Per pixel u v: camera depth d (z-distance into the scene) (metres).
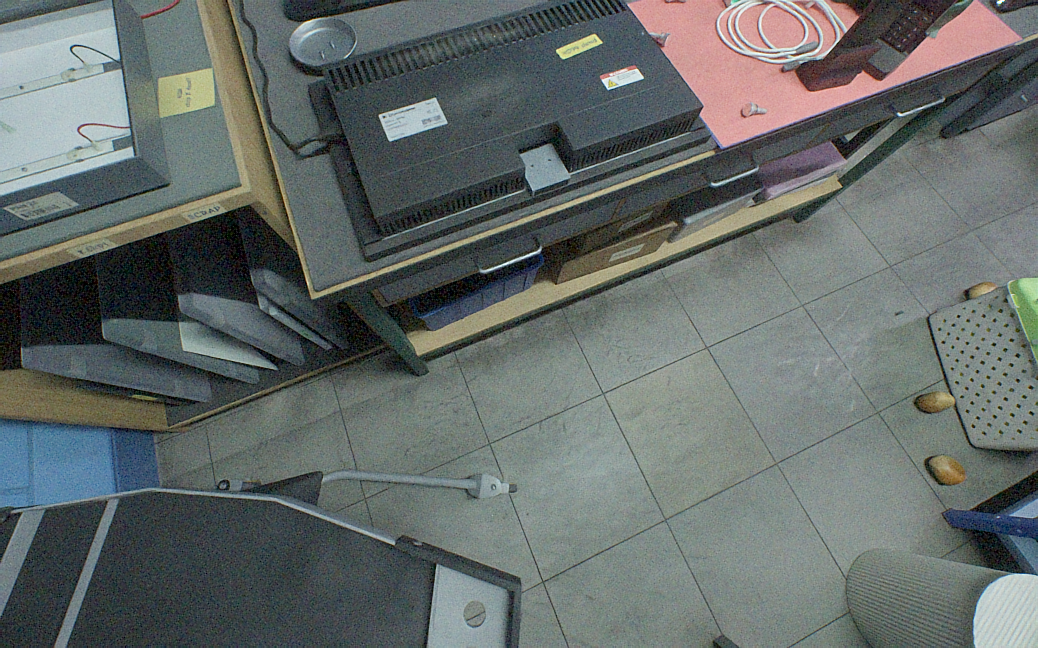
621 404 1.285
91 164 0.515
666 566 1.136
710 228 1.254
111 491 1.039
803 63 0.664
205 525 0.507
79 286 0.877
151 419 1.111
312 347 1.237
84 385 0.863
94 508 0.512
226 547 0.499
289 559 0.496
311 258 0.551
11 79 0.560
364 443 1.232
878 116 0.894
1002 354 1.170
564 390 1.296
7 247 0.483
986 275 1.461
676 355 1.341
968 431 1.257
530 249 0.790
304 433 1.239
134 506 0.513
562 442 1.243
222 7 0.766
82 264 0.906
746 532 1.168
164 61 0.587
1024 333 1.116
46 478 0.903
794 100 0.660
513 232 0.597
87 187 0.473
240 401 1.191
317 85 0.629
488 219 0.573
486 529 1.159
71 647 0.463
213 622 0.474
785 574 1.134
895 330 1.384
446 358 1.325
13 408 0.791
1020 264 1.479
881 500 1.203
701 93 0.662
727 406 1.288
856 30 0.586
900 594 0.980
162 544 0.499
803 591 1.121
